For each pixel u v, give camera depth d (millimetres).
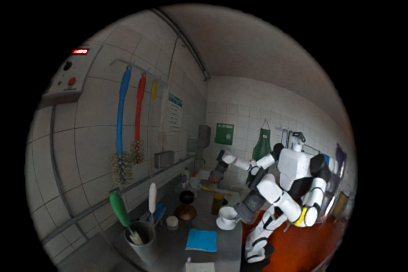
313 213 170
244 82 1224
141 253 256
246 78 1177
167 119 678
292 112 1037
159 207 598
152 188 272
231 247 394
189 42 477
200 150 1697
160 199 760
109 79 210
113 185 383
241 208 431
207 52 738
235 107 1451
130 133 426
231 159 728
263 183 317
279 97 1059
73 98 99
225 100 1469
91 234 245
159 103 557
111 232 343
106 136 309
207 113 1649
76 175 207
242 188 1658
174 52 434
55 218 90
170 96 631
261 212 1770
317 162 231
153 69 391
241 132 1547
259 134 1439
